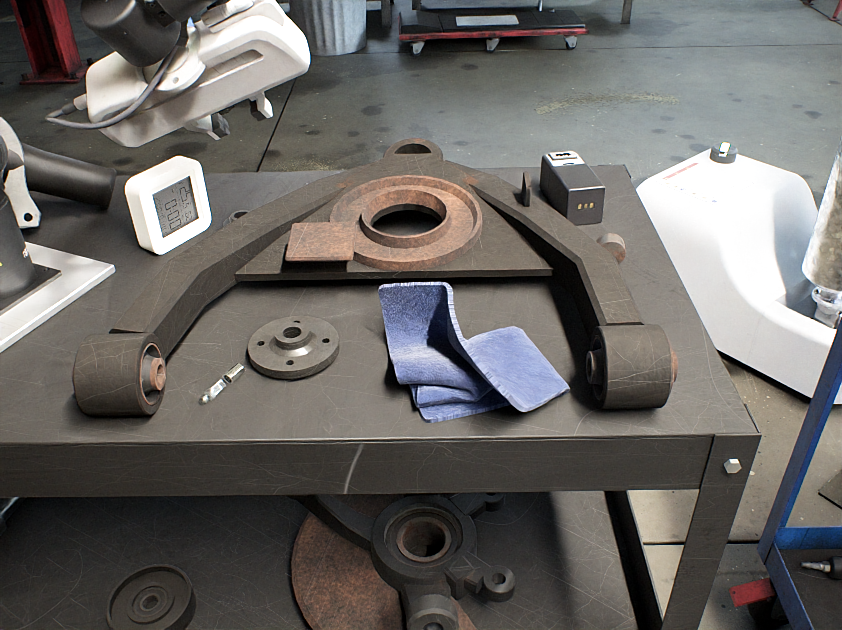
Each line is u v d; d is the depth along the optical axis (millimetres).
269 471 576
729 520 604
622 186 880
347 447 561
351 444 559
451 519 907
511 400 530
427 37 3984
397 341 641
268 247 725
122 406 552
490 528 957
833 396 1109
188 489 588
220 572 913
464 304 692
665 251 760
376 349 641
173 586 879
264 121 3335
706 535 615
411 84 3686
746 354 1863
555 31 3999
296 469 575
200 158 3027
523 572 904
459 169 835
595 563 912
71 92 3710
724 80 3641
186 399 595
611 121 3247
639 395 543
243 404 589
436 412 571
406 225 815
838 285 1667
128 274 747
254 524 970
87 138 3225
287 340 618
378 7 4914
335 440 557
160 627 836
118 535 961
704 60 3893
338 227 704
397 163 835
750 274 1831
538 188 880
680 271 1921
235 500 1003
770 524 1258
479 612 862
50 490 590
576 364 619
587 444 559
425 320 640
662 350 540
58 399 598
